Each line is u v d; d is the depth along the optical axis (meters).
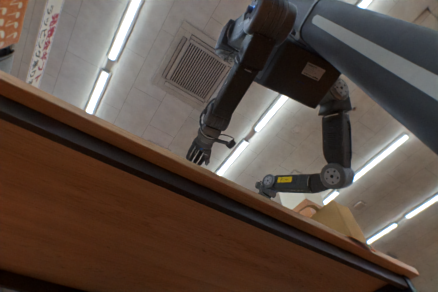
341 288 1.011
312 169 4.659
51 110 0.553
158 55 3.465
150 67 3.552
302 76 0.778
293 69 0.765
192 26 3.255
